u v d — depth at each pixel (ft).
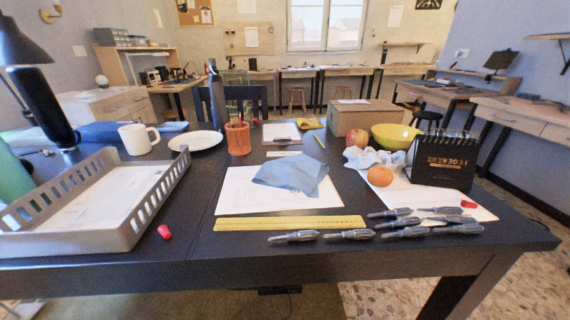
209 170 2.050
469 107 5.750
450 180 1.702
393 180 1.844
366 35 11.917
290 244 1.262
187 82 7.878
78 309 3.214
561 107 4.119
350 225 1.376
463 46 6.878
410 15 11.539
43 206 1.485
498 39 5.818
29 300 3.347
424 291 3.413
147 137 2.387
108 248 1.197
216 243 1.277
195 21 11.186
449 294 1.678
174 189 1.779
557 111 3.997
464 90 5.796
